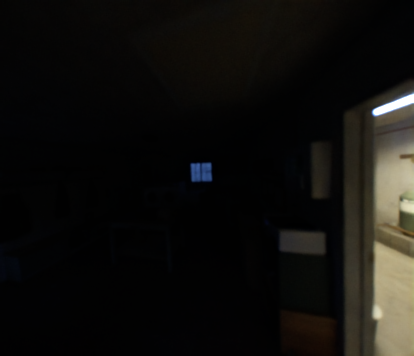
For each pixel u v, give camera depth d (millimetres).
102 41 596
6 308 1392
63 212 2329
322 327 868
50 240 2090
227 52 681
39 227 2132
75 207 2660
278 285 944
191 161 4287
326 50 713
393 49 520
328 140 857
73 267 1968
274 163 1770
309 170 871
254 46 656
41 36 561
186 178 4376
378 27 564
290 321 912
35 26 523
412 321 1081
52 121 1397
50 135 1843
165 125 1711
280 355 931
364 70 626
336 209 811
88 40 588
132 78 837
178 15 509
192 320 1180
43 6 464
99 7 475
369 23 585
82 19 509
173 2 473
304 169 924
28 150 2061
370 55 599
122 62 714
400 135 2148
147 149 3355
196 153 4243
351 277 771
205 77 855
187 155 4300
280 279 929
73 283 1670
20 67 708
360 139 722
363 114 706
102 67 739
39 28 531
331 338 859
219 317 1192
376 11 540
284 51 704
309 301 894
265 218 1214
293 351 917
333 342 858
